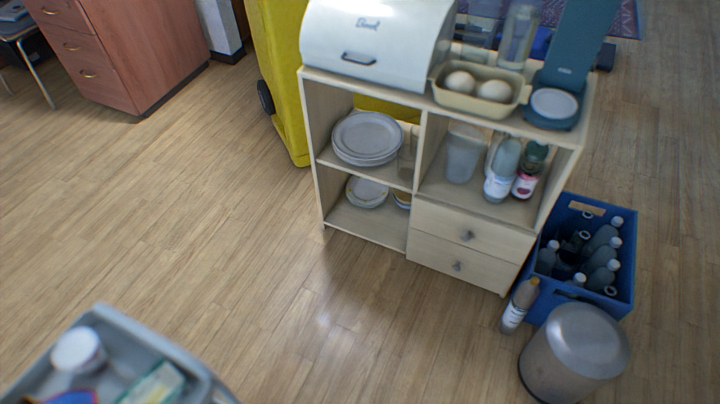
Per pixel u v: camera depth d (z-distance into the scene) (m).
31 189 2.060
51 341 1.570
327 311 1.616
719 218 1.840
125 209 1.964
